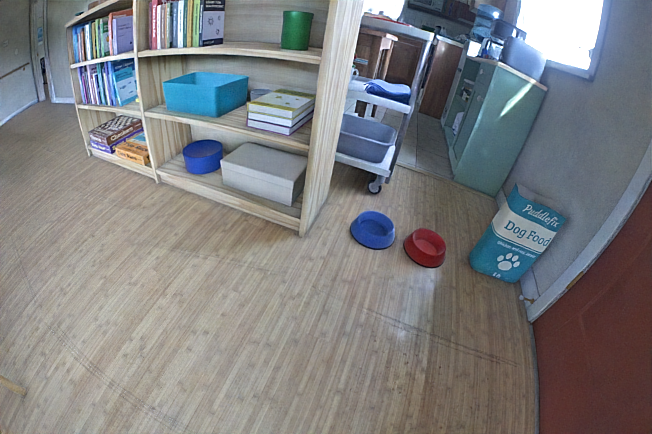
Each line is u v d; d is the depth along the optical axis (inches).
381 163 48.23
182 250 33.50
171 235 35.10
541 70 36.63
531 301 32.08
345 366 25.51
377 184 47.95
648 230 12.21
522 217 29.74
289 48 25.05
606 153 20.76
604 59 18.03
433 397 23.25
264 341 26.39
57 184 38.90
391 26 29.34
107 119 49.41
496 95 44.00
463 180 59.17
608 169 20.33
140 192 41.03
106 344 21.21
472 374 25.33
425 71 102.91
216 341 25.30
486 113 47.36
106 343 21.30
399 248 40.03
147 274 29.48
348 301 31.82
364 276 35.09
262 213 39.98
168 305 27.10
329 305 31.05
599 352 15.21
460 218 48.83
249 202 38.31
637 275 12.95
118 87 33.67
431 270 37.45
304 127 33.38
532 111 42.20
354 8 23.09
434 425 20.75
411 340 28.59
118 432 14.73
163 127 39.64
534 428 18.68
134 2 21.37
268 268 33.82
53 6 46.55
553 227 28.38
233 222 39.08
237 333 26.50
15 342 15.05
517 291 36.04
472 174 57.31
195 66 37.80
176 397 19.70
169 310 26.67
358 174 54.75
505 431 19.22
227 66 36.47
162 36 25.85
